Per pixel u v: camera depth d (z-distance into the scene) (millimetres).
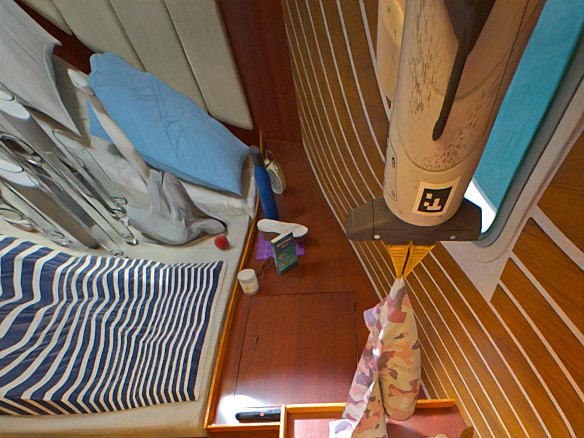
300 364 1136
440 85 178
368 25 863
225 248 1430
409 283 942
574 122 405
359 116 969
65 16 1797
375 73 852
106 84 1633
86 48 1856
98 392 1041
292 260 1331
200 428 1064
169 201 1379
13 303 1198
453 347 796
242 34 1718
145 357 1101
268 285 1321
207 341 1176
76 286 1247
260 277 1347
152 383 1050
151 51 1766
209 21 1691
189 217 1430
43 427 1045
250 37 1718
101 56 1688
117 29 1766
